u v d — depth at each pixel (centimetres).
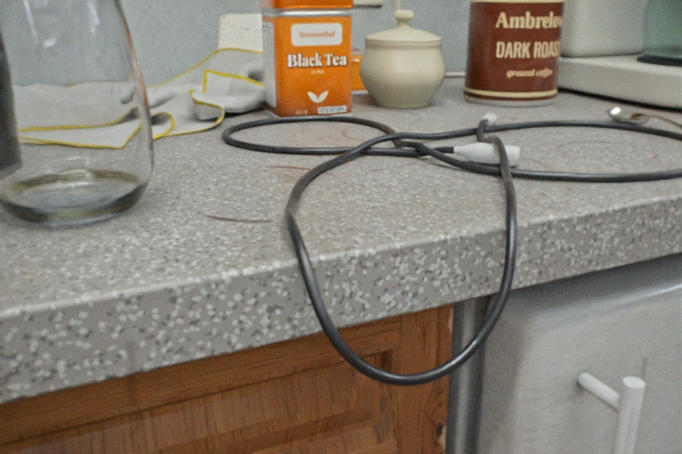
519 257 35.6
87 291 26.9
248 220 35.2
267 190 40.3
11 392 26.3
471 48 69.7
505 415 43.0
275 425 37.3
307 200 38.5
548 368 40.8
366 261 31.5
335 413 38.9
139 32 80.3
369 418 41.0
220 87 70.7
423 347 40.0
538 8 65.1
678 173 42.6
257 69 72.5
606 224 37.6
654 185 41.3
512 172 42.6
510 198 35.5
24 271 28.9
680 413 48.4
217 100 61.1
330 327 29.0
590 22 74.3
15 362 26.0
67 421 32.0
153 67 82.2
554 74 68.8
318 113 61.5
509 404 42.4
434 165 46.0
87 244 31.9
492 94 68.6
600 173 44.0
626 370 44.2
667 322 44.4
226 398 36.2
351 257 31.1
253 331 30.1
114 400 32.6
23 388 26.5
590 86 73.1
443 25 97.3
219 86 70.7
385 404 40.8
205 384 34.5
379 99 67.9
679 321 45.0
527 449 42.6
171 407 35.0
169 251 31.0
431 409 41.9
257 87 72.6
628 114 60.1
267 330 30.4
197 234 33.2
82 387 31.7
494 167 43.1
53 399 31.3
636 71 67.3
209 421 35.8
